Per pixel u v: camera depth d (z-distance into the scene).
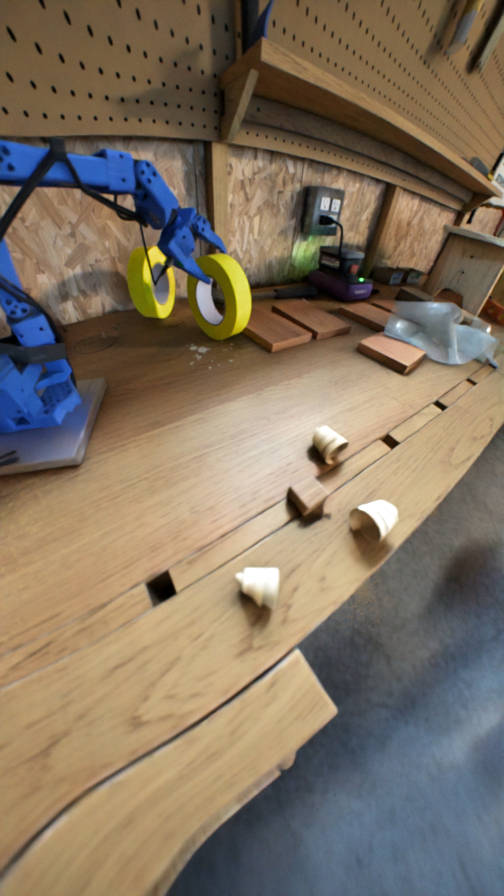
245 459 0.242
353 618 0.839
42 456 0.216
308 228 0.590
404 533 0.193
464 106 0.497
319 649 0.773
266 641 0.143
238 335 0.437
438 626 0.807
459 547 1.019
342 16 0.295
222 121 0.332
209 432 0.266
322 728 0.620
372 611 0.854
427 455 0.254
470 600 0.862
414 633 0.796
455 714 0.611
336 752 0.574
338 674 0.721
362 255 0.567
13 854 0.077
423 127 0.492
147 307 0.426
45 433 0.236
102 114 0.261
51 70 0.214
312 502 0.193
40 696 0.112
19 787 0.086
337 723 0.627
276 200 0.527
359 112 0.335
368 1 0.299
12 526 0.181
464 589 0.893
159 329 0.447
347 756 0.565
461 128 0.541
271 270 0.665
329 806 0.485
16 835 0.078
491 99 0.521
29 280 0.392
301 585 0.166
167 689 0.123
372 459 0.248
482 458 1.405
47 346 0.227
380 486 0.225
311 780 0.528
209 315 0.412
